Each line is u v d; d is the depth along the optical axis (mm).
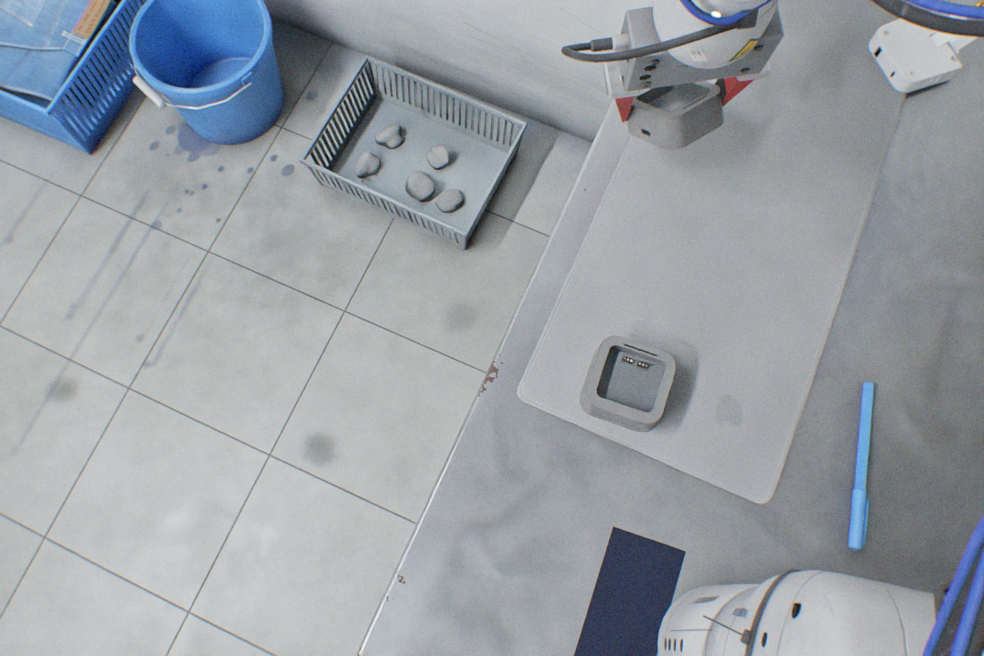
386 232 1669
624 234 745
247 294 1630
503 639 648
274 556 1484
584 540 670
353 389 1574
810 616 359
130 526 1498
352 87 1767
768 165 765
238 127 1659
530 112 1722
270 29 1537
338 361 1590
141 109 1752
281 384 1577
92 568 1476
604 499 680
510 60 1583
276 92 1678
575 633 649
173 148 1724
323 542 1492
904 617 349
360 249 1658
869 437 687
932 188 763
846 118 780
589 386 673
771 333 718
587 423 694
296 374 1583
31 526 1497
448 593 658
